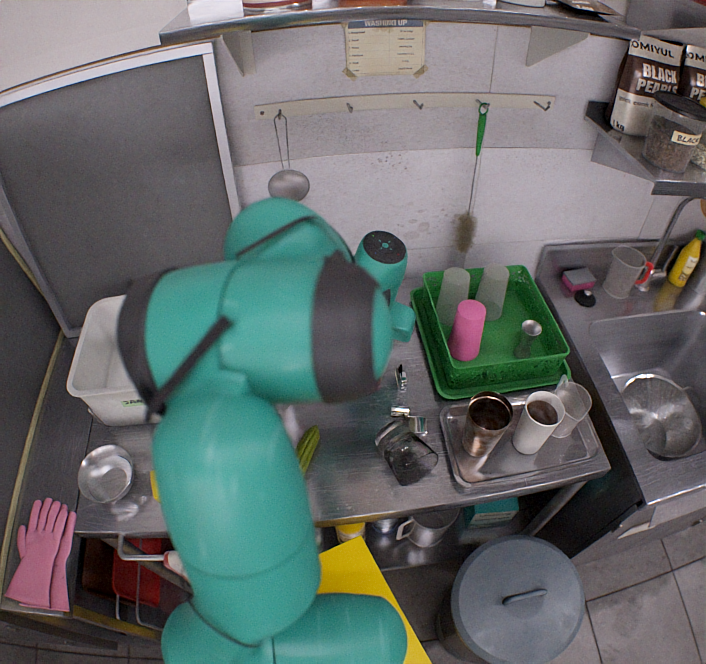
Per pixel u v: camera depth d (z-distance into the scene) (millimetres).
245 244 381
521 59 789
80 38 645
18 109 704
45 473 843
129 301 328
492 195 1045
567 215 1109
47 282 982
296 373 307
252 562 282
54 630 898
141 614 1253
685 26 559
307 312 301
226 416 277
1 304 867
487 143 936
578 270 1204
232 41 630
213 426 270
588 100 861
